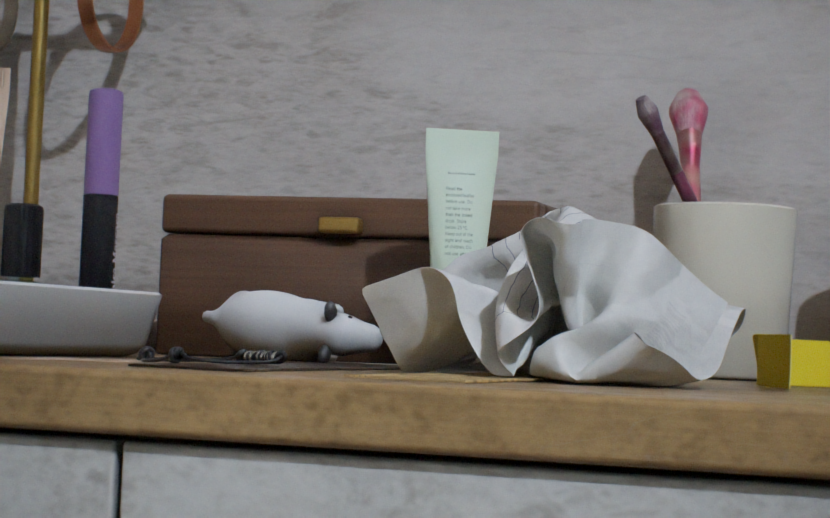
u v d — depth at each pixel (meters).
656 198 1.001
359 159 1.055
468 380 0.606
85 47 1.115
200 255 0.915
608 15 1.017
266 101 1.076
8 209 0.830
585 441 0.555
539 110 1.025
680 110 0.953
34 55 1.056
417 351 0.706
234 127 1.081
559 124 1.021
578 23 1.021
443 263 0.813
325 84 1.065
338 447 0.581
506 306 0.671
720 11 0.998
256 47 1.080
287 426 0.584
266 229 0.906
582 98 1.018
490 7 1.038
